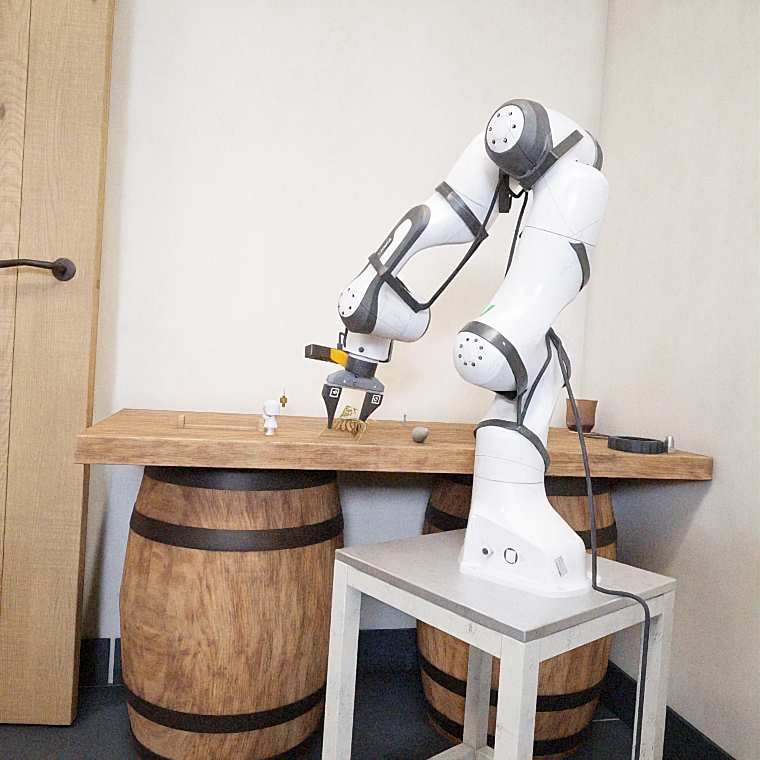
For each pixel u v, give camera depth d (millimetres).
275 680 1321
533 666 808
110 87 1511
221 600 1276
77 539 1500
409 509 1905
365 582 1025
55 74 1467
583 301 2008
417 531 1913
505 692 812
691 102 1599
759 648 1311
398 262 1139
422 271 1885
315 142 1799
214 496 1301
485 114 1910
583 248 963
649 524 1661
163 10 1695
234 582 1282
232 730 1302
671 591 1034
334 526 1439
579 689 1488
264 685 1310
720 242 1478
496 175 1078
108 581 1720
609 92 1953
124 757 1420
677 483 1570
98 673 1712
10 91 1462
